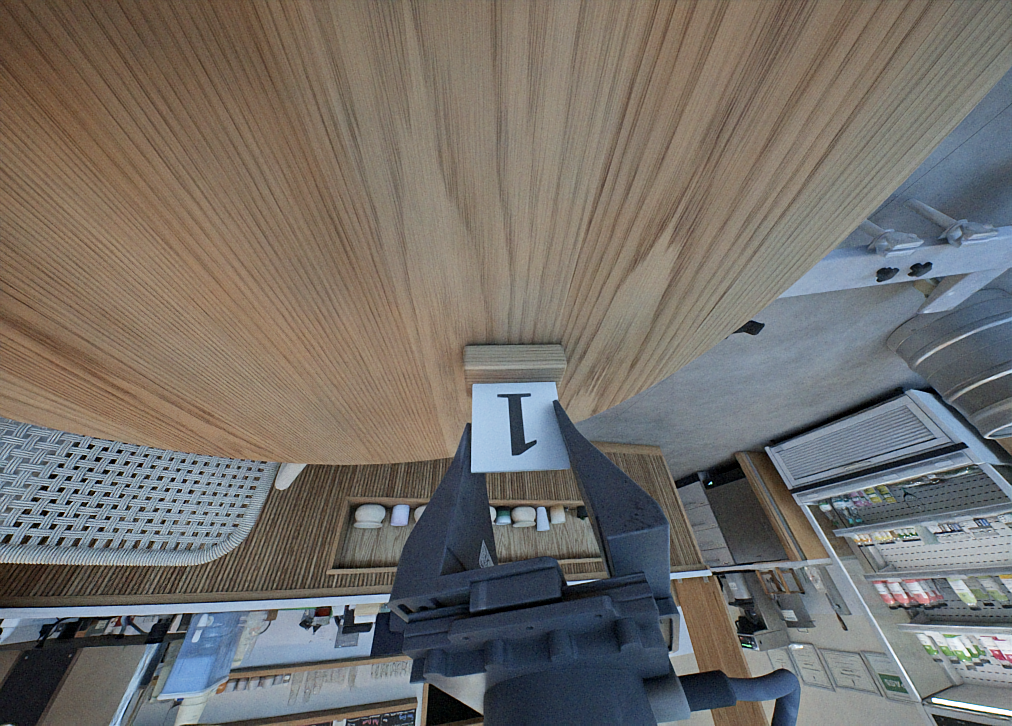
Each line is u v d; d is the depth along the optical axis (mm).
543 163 98
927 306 1025
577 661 83
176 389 191
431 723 4434
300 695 2804
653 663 86
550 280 137
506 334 165
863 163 102
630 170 101
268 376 185
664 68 80
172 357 166
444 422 250
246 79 77
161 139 86
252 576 1276
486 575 94
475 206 108
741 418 2096
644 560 100
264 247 116
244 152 91
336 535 1449
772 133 94
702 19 73
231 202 102
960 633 1574
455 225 114
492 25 72
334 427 248
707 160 99
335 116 85
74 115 80
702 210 114
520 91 83
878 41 77
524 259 127
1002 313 1101
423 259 125
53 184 93
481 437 151
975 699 1503
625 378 209
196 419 225
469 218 112
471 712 4429
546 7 70
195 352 164
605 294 146
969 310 1161
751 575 2911
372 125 87
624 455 2289
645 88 84
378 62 77
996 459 1549
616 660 83
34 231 105
